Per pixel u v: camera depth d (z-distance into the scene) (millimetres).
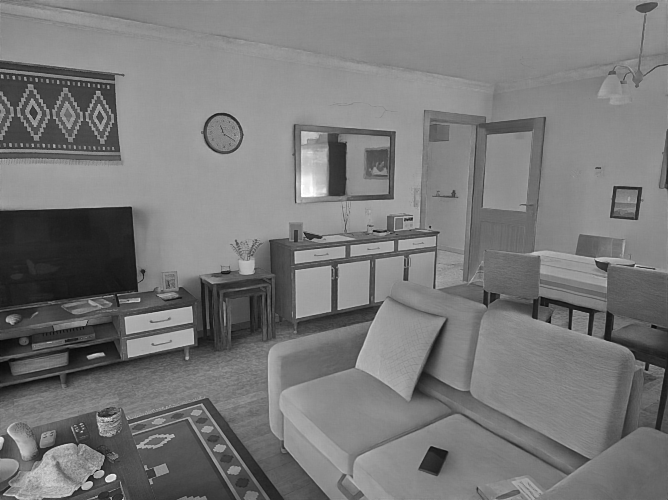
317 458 1917
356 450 1692
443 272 6527
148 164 3497
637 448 1402
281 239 4170
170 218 3652
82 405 2795
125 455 1628
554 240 5130
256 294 3728
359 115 4542
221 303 3588
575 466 1567
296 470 2201
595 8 2918
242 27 3351
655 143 4207
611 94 2939
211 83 3672
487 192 5541
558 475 1528
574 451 1648
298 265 3885
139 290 3602
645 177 4302
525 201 5098
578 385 1565
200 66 3604
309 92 4186
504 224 5357
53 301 3040
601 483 1242
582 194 4816
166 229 3648
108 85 3244
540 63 4409
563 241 5042
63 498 1369
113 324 3361
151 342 3236
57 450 1552
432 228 8600
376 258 4372
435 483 1489
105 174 3340
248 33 3497
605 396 1500
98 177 3317
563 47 3837
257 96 3909
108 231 3164
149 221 3565
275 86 3988
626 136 4406
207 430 2527
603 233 4673
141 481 1493
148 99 3427
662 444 1431
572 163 4875
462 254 7948
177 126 3575
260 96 3924
